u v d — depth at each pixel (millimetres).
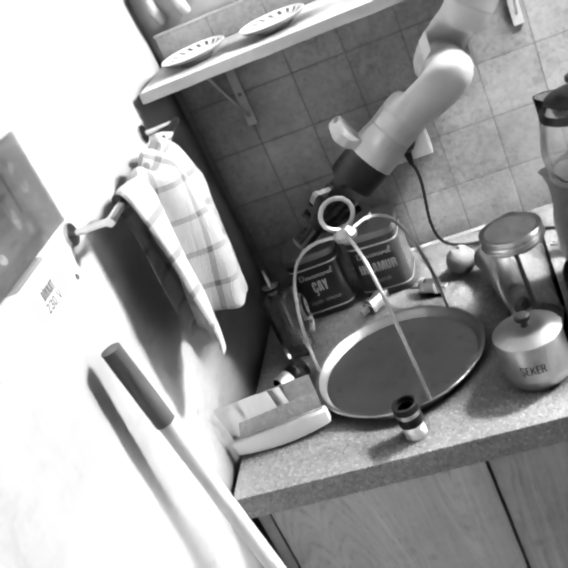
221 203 1608
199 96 1532
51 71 1125
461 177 1562
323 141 1552
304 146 1560
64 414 914
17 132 999
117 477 975
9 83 1015
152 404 1000
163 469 1083
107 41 1331
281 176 1593
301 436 1270
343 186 1270
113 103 1281
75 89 1175
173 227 1177
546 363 1121
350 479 1174
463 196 1580
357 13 1252
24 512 804
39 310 787
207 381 1296
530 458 1179
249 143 1567
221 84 1517
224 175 1602
